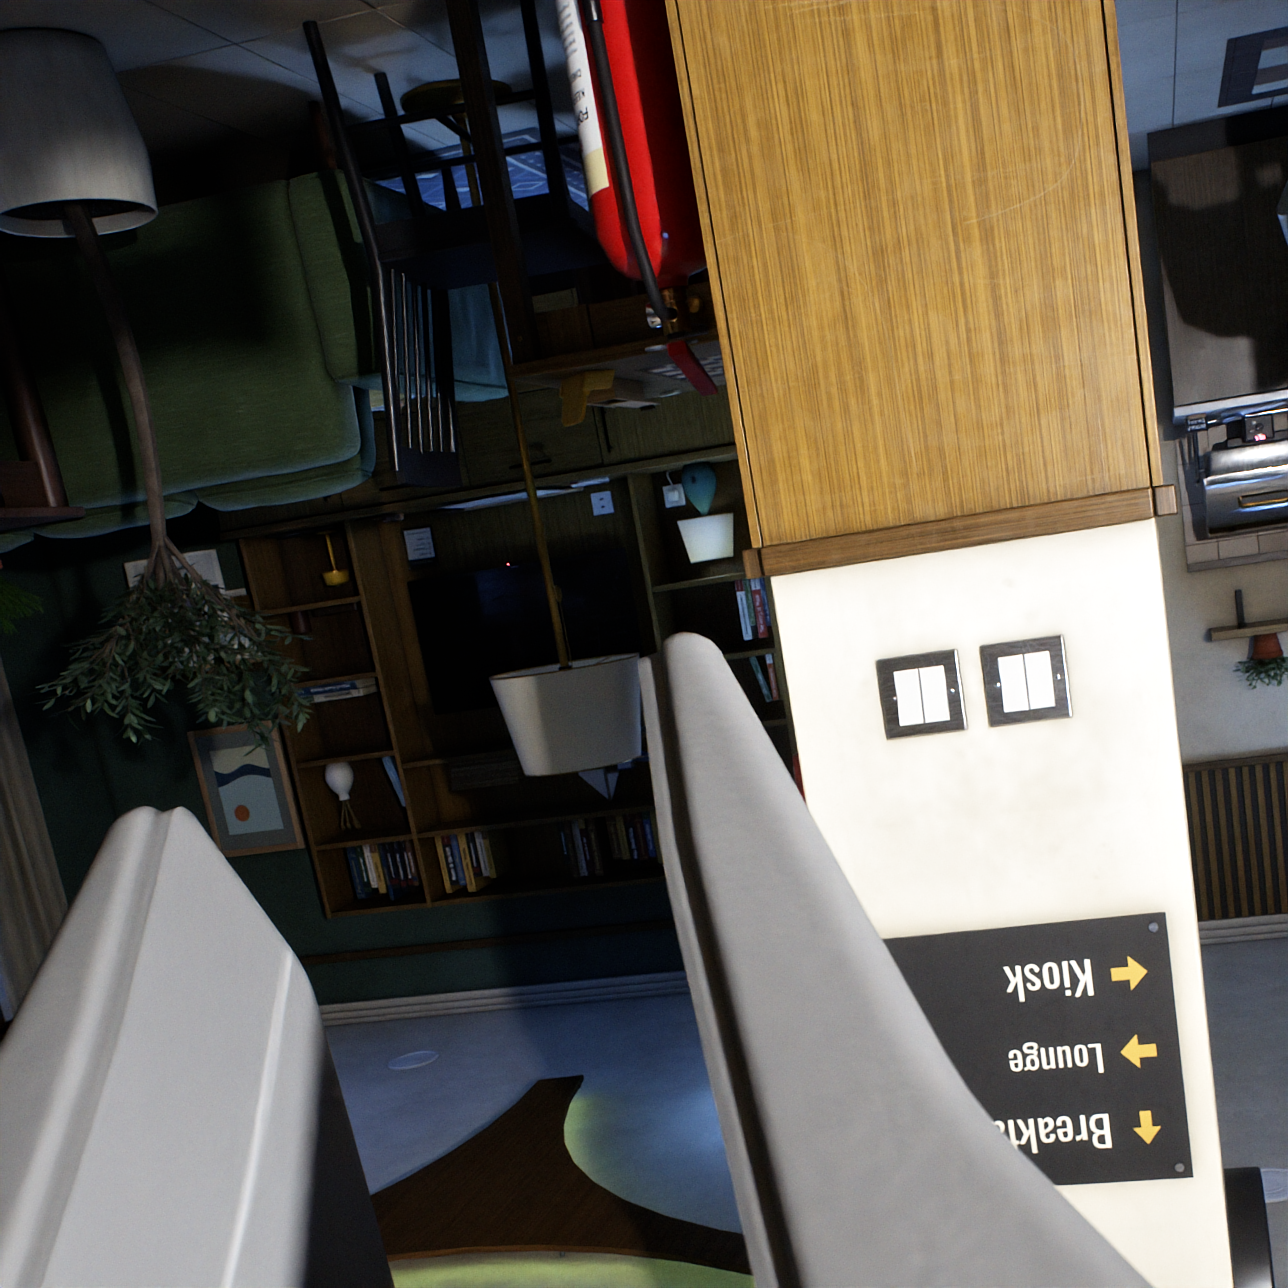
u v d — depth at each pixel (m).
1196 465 5.619
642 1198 4.685
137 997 0.057
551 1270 4.291
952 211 1.518
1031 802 1.662
